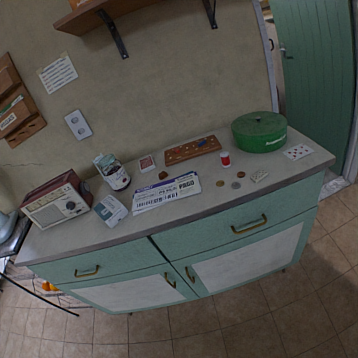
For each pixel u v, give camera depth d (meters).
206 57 0.591
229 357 0.690
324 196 1.206
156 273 0.631
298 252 0.737
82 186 0.582
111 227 0.503
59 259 0.528
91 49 0.521
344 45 0.690
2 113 0.556
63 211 0.587
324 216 1.091
